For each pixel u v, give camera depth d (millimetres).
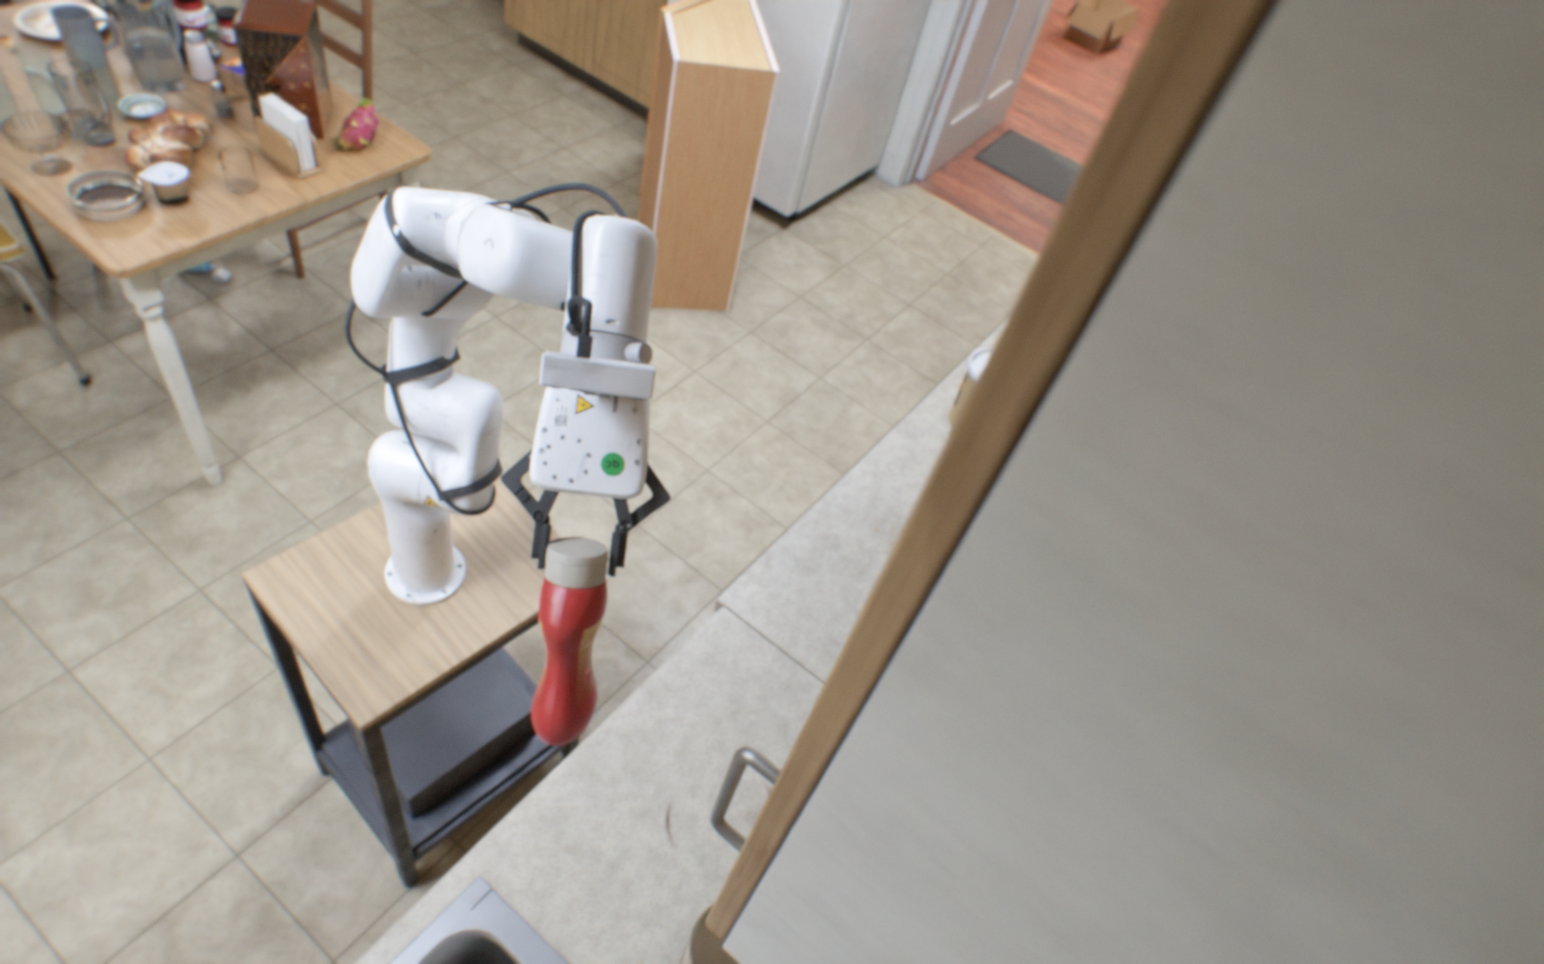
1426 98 157
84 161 2056
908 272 3672
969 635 300
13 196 2606
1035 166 4431
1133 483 232
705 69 2618
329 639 1429
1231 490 217
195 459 2492
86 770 1944
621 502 821
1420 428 185
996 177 4304
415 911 1060
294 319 2894
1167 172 192
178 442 2517
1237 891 287
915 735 349
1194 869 294
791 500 2788
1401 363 180
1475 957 245
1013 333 233
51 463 2403
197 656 2144
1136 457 228
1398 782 231
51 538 2268
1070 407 232
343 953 1814
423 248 1019
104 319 2751
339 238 3179
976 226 3991
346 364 2812
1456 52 151
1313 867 263
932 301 3575
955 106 3944
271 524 2406
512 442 2734
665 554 2575
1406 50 155
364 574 1512
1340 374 188
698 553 2598
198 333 2784
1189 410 213
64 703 2023
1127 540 243
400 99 3807
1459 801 223
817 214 3820
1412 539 197
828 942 503
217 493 2436
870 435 3031
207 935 1793
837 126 3505
